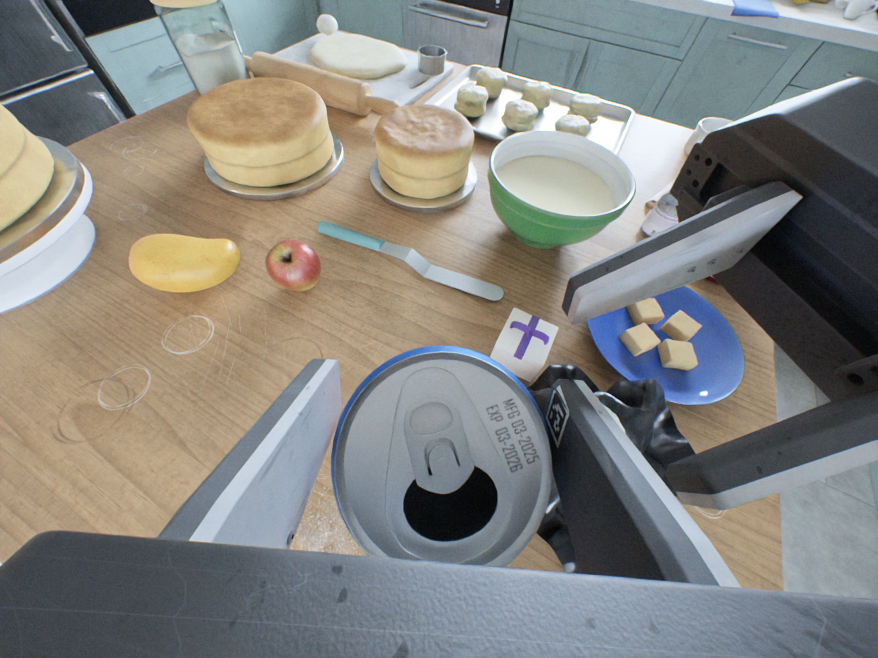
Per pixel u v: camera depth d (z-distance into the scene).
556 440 0.089
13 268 0.330
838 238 0.082
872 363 0.076
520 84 0.747
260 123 0.465
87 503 0.281
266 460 0.058
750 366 0.386
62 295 0.393
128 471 0.296
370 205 0.508
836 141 0.076
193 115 0.463
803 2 1.238
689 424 0.344
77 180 0.380
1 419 0.314
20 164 0.335
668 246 0.090
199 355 0.360
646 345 0.367
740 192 0.098
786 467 0.065
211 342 0.369
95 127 1.265
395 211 0.503
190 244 0.370
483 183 0.552
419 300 0.414
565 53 1.561
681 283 0.110
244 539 0.053
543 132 0.468
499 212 0.429
